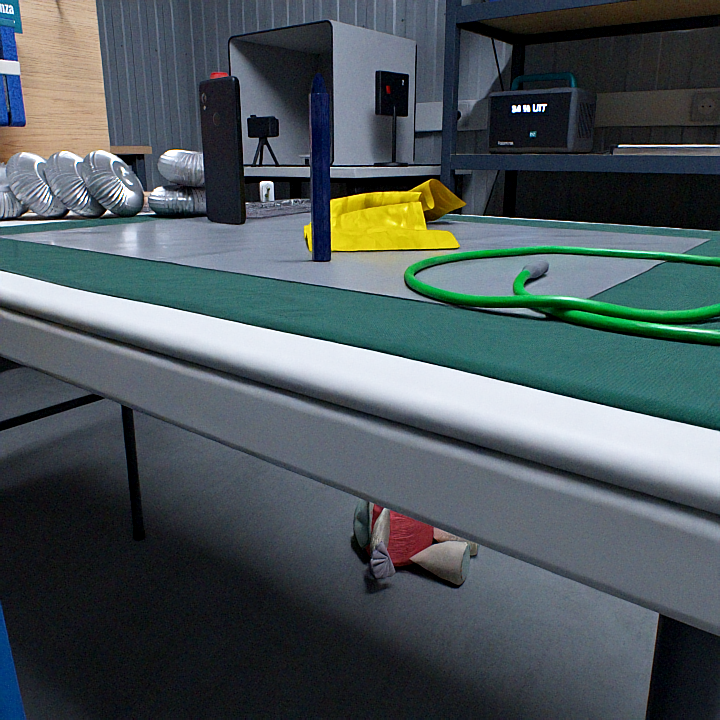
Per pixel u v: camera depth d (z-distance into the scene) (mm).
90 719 966
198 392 267
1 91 889
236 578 1300
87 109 1058
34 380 2463
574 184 2347
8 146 967
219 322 288
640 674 1050
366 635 1143
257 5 3053
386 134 2408
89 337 314
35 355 353
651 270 414
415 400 200
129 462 1367
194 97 3465
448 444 196
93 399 1261
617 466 163
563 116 1889
